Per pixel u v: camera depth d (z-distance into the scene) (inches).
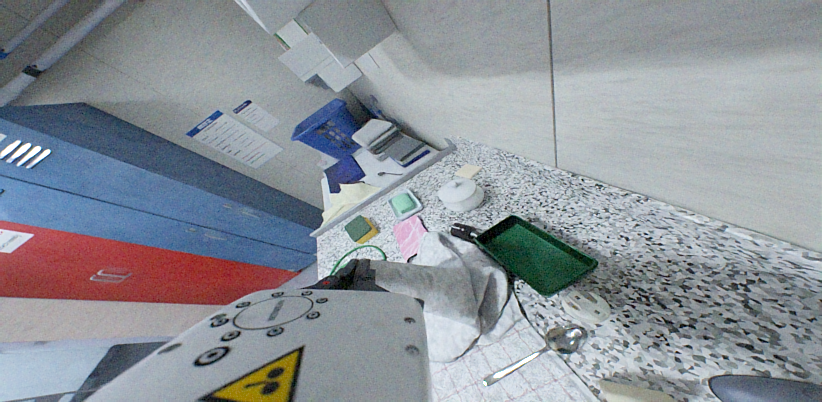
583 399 7.83
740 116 5.29
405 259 16.12
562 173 12.55
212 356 2.46
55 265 45.54
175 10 37.68
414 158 30.19
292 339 2.82
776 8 3.81
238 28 41.82
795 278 7.10
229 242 57.57
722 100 5.29
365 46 13.72
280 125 56.49
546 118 10.38
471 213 16.68
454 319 9.02
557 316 9.91
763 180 6.00
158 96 44.47
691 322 7.92
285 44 28.62
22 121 30.69
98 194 39.29
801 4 3.62
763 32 4.10
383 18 13.06
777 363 6.58
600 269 10.32
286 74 49.46
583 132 9.40
